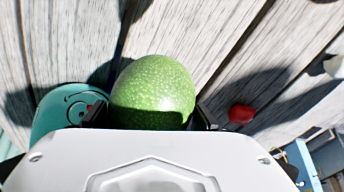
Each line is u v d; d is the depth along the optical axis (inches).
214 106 11.18
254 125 13.38
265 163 2.55
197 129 5.31
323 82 10.14
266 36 7.55
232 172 2.14
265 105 11.90
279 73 9.34
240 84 9.83
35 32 6.51
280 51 8.20
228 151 2.59
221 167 2.23
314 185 75.56
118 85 4.95
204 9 6.58
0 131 12.80
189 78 5.23
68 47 7.33
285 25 7.11
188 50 7.99
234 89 10.11
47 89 9.16
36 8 5.73
